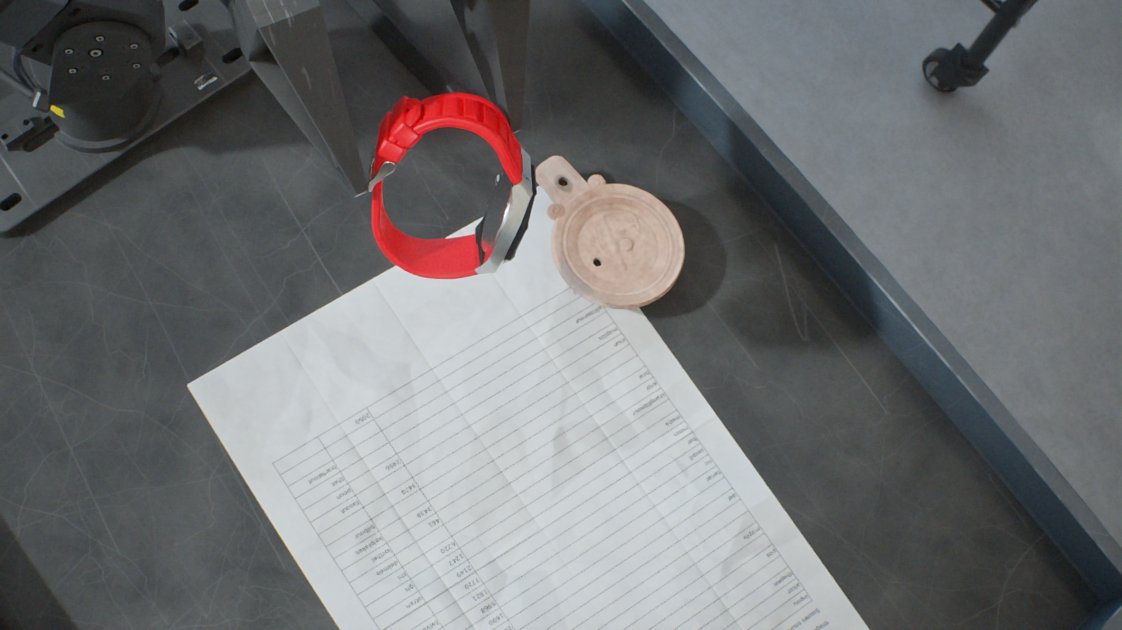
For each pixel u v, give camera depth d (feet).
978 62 5.910
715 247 2.641
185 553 2.297
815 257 2.667
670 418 2.507
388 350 2.475
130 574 2.270
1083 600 2.497
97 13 2.101
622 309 2.568
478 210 2.597
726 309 2.599
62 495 2.298
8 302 2.402
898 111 6.177
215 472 2.353
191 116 2.579
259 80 2.628
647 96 2.736
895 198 6.013
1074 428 5.752
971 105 6.253
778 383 2.562
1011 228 6.052
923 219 5.997
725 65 6.124
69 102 2.289
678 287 2.601
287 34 1.663
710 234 2.649
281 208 2.542
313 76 1.715
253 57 1.830
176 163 2.543
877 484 2.520
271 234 2.521
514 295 2.547
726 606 2.400
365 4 2.683
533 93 2.702
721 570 2.421
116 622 2.238
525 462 2.440
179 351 2.419
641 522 2.431
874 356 2.610
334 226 2.544
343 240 2.537
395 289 2.517
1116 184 6.229
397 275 2.527
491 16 1.787
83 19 2.108
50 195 2.448
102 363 2.390
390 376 2.459
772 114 6.070
